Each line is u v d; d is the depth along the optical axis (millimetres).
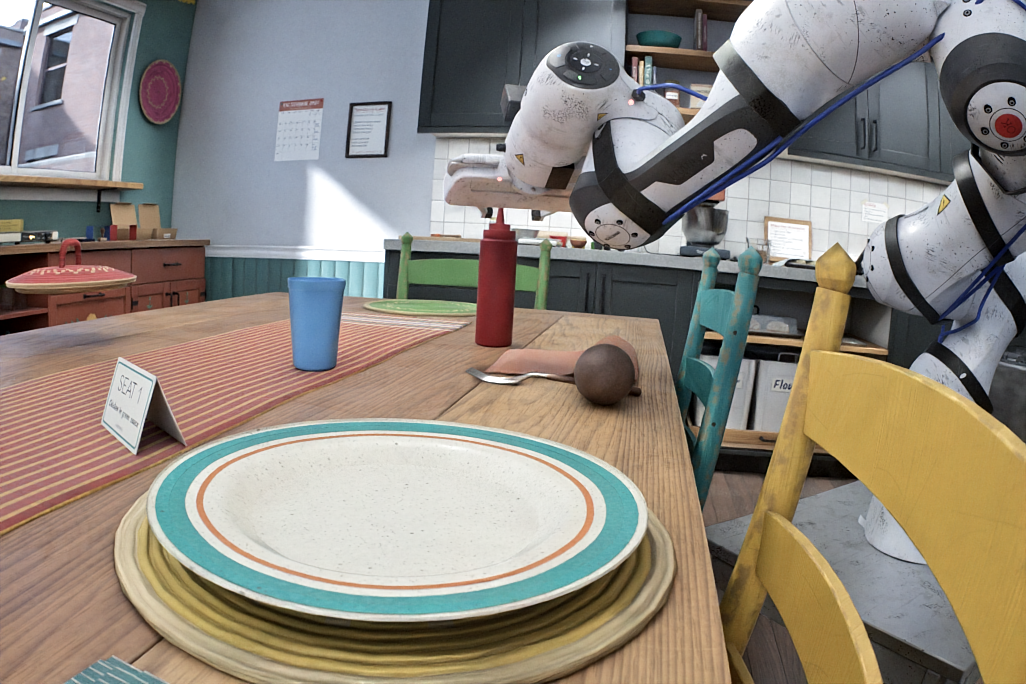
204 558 229
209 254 3698
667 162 551
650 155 570
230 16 3480
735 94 487
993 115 348
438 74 3000
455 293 2811
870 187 2995
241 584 214
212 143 3613
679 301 2651
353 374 716
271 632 219
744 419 2772
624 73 613
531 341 1059
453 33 2957
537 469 381
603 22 2828
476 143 3329
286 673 195
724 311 1024
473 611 217
